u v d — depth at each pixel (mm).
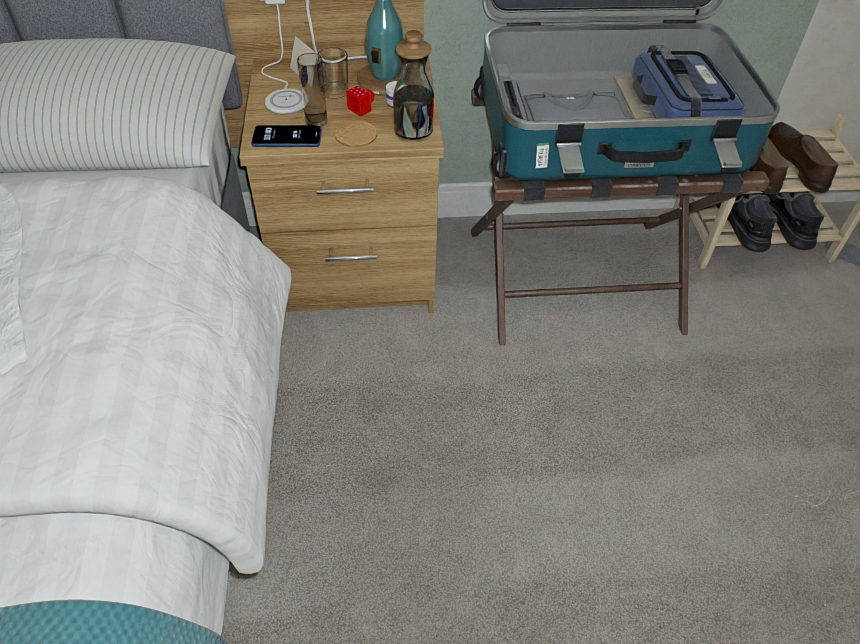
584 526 1581
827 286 2074
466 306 1998
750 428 1753
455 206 2208
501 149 1512
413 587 1487
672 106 1545
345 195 1623
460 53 1841
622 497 1628
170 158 1362
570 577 1506
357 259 1719
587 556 1537
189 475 918
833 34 1882
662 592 1488
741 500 1627
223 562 1111
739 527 1584
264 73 1719
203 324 1056
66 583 831
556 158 1497
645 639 1426
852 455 1707
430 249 1772
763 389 1830
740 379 1850
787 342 1934
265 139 1531
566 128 1437
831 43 1902
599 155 1500
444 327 1947
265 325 1214
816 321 1985
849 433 1748
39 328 986
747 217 2009
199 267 1127
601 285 2059
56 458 854
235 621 1435
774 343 1930
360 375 1838
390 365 1860
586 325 1960
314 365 1856
